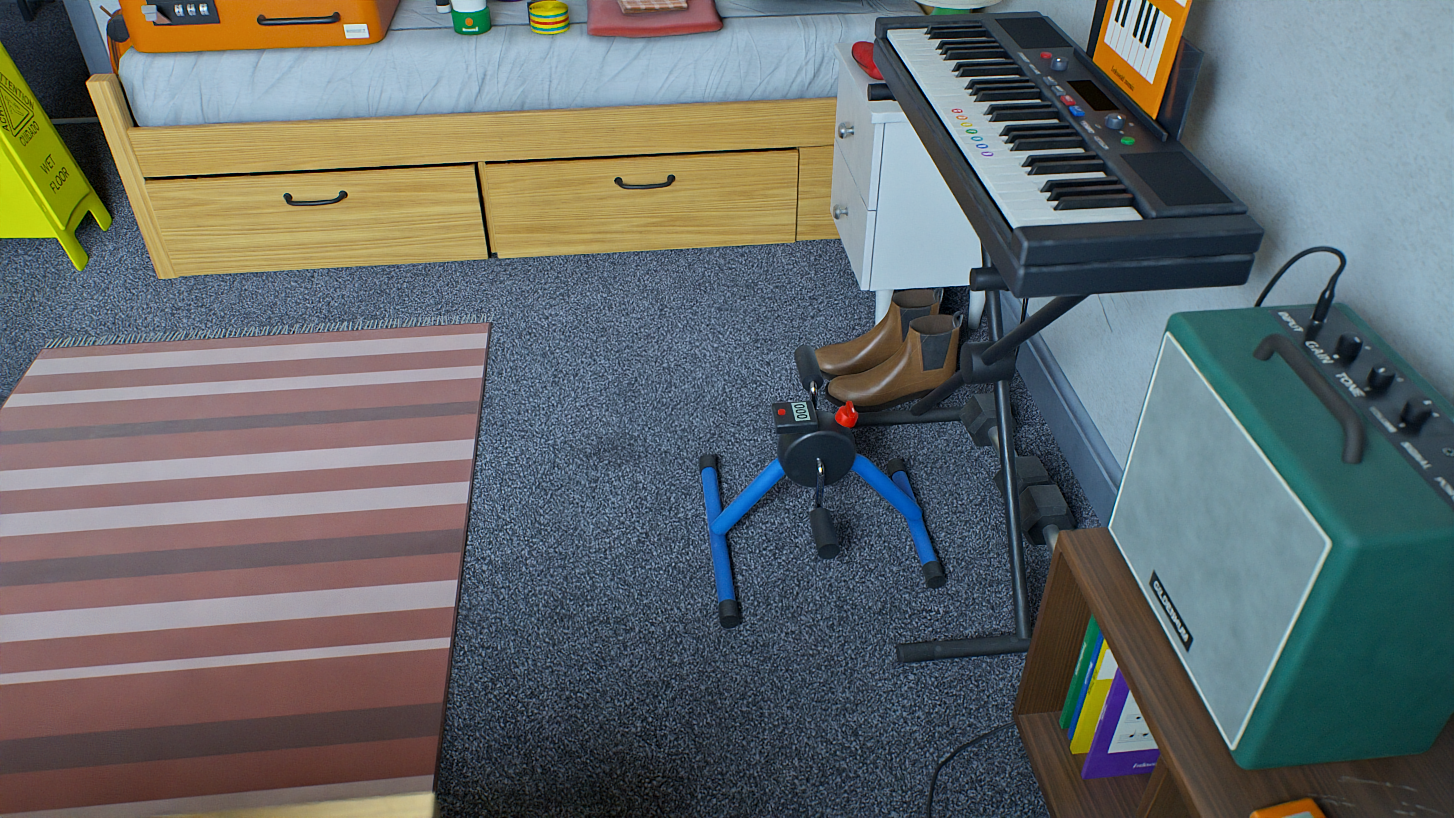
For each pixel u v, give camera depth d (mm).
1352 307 1287
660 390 2323
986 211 1310
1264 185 1446
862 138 2257
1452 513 893
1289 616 955
